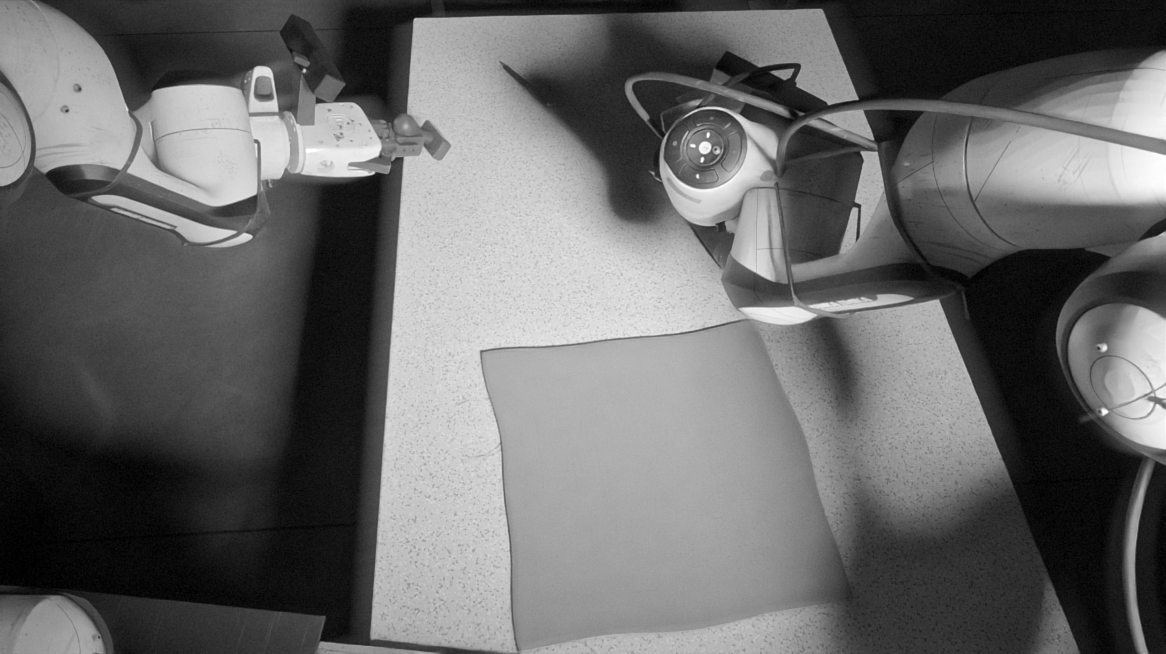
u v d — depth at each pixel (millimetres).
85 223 2234
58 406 1913
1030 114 389
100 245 2192
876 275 542
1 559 1532
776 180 665
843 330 1032
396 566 848
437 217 1124
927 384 990
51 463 1831
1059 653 814
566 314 1036
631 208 1143
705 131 655
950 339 1028
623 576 844
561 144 1212
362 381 1971
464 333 1016
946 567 861
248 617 790
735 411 958
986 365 2040
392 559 852
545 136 1221
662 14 1401
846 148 556
